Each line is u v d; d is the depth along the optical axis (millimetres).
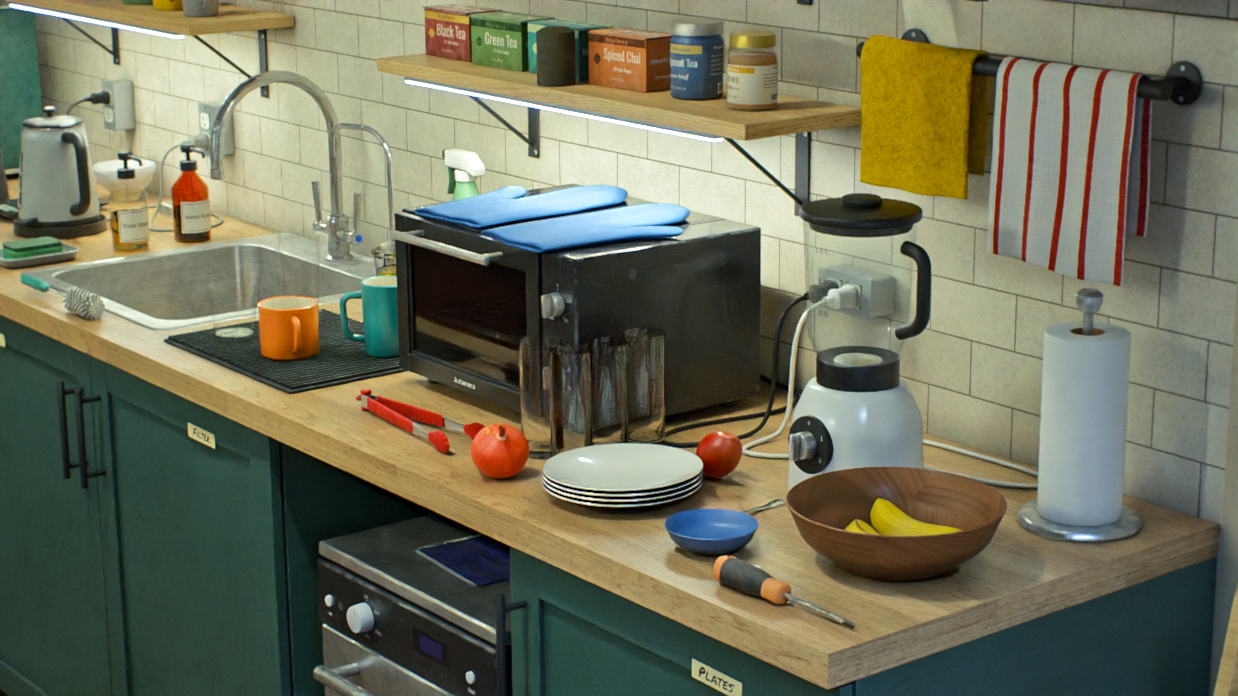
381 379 3361
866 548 2460
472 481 2883
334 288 4092
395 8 3966
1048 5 2786
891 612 2431
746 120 2970
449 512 2864
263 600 3361
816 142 3160
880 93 2918
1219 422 2681
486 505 2792
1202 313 2675
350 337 3453
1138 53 2688
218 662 3537
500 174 3791
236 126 4500
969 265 2964
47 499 3983
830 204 2730
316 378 3332
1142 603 2636
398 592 3105
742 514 2660
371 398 3201
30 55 4950
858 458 2712
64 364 3808
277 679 3367
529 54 3426
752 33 3051
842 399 2718
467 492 2840
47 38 5149
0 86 4921
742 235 3121
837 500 2657
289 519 3314
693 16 3327
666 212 3171
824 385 2745
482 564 3155
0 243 4334
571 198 3296
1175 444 2739
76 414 3692
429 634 3045
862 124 2958
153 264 4198
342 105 4162
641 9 3422
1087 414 2623
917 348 3067
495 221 3152
